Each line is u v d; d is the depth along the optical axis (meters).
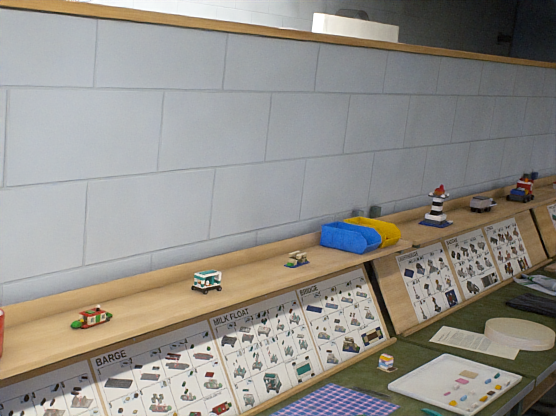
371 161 2.980
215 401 2.190
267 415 2.268
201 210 2.234
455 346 2.963
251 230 2.449
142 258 2.080
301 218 2.667
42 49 1.694
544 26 11.503
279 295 2.550
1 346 1.552
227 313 2.339
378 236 2.710
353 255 2.622
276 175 2.496
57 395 1.821
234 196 2.344
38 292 1.823
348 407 2.365
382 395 2.462
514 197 3.997
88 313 1.774
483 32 10.899
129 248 2.033
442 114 3.405
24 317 1.759
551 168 4.850
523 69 4.093
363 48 2.762
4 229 1.711
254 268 2.361
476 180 3.886
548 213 4.724
